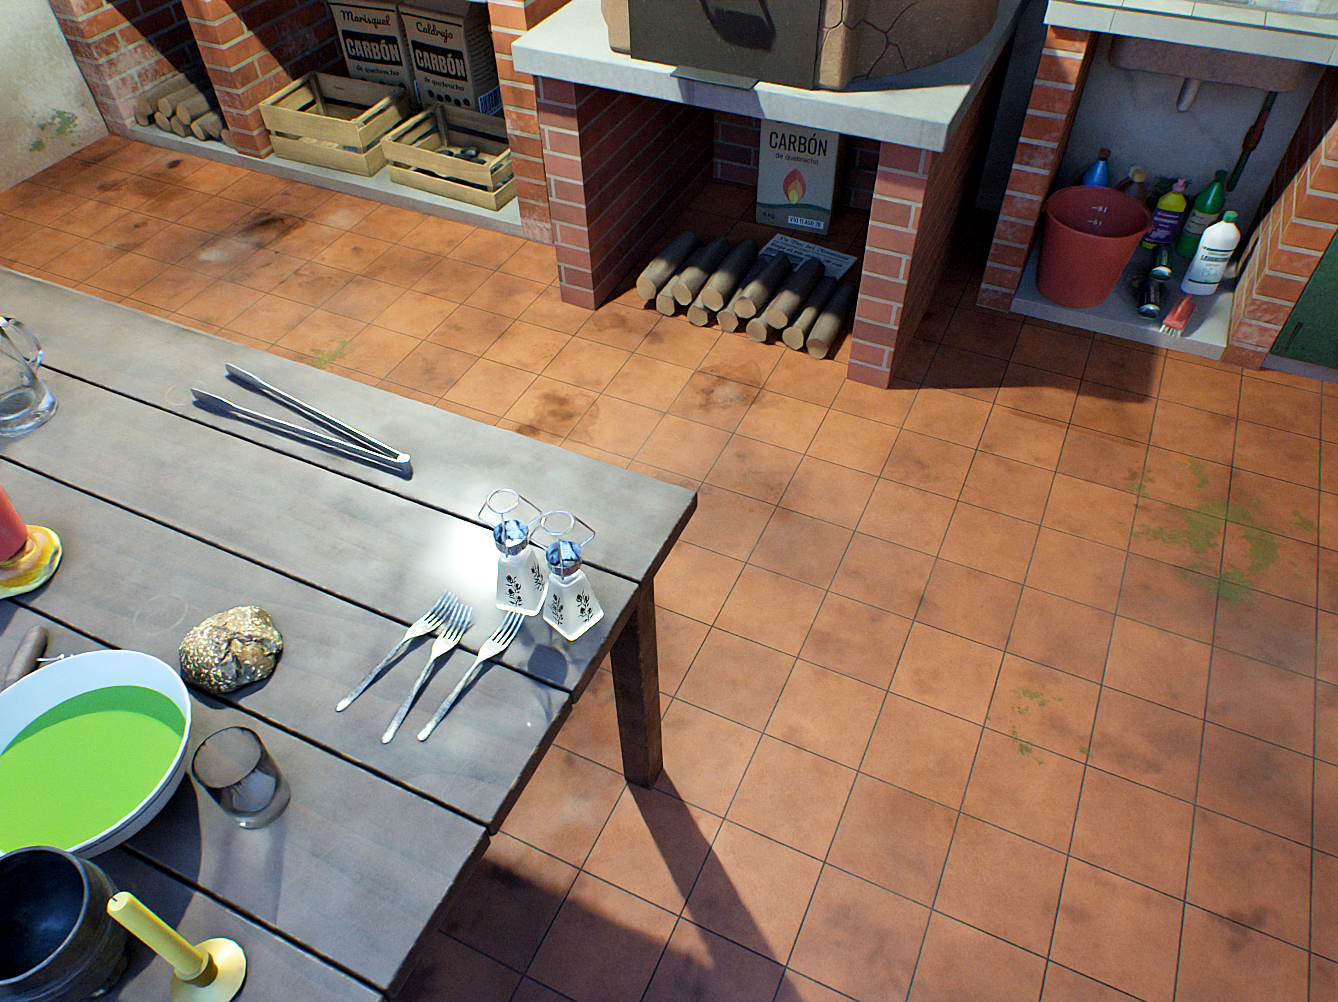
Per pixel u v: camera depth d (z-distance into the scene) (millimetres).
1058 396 2593
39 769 996
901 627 2084
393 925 931
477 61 3435
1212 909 1665
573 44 2333
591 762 1878
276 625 1180
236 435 1423
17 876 846
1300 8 2400
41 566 1216
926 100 2088
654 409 2589
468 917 1679
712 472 2420
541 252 3128
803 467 2426
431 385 2676
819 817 1792
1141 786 1822
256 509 1315
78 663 1041
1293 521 2271
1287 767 1843
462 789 1027
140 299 2989
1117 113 2874
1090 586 2150
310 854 981
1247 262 2760
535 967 1621
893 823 1782
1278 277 2451
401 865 971
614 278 2953
